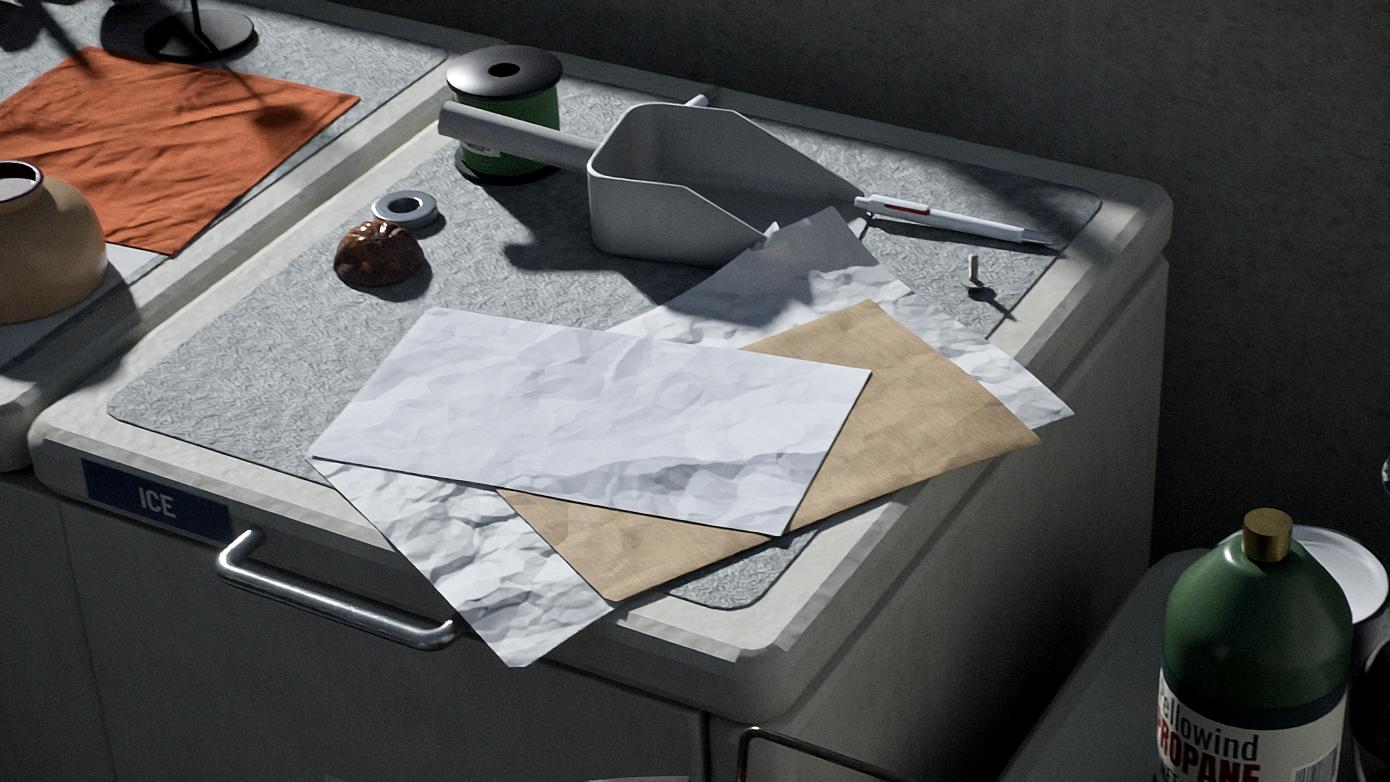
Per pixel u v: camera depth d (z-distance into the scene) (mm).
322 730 1590
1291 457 1986
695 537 1460
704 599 1417
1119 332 1741
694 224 1692
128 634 1641
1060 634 1789
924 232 1737
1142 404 1826
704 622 1403
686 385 1587
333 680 1560
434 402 1585
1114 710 1572
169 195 1815
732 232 1686
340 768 1600
